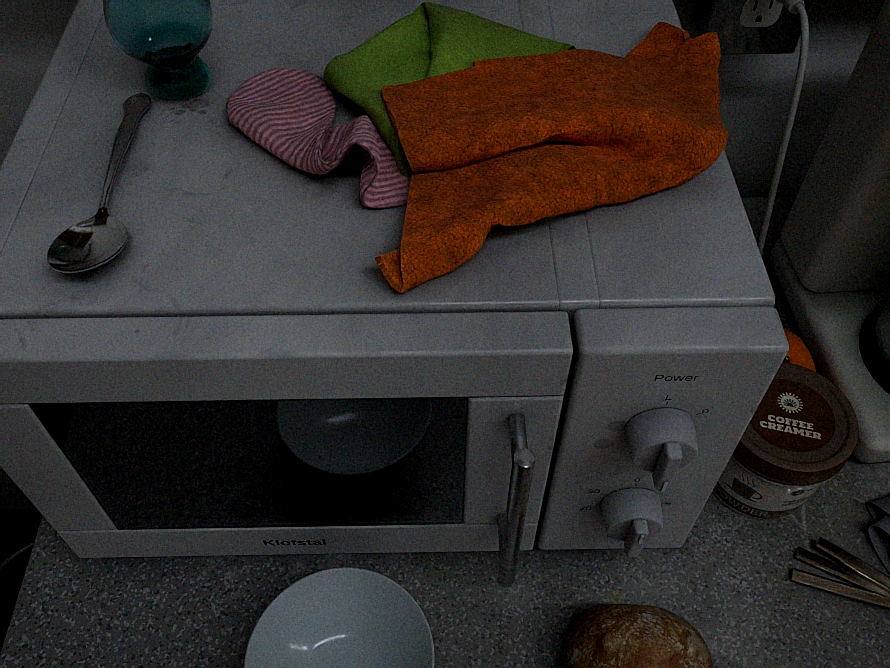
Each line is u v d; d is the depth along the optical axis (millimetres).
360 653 563
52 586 631
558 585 631
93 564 642
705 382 457
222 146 532
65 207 498
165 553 624
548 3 636
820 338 732
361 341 437
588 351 435
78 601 624
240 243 479
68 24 620
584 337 439
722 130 498
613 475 539
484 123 491
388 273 444
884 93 614
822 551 641
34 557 646
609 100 502
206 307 451
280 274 464
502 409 475
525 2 636
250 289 458
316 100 552
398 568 639
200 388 454
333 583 566
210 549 620
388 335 440
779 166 688
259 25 618
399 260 453
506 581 563
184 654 600
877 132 626
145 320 447
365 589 566
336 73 542
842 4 751
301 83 566
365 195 488
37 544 652
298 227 487
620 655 540
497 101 518
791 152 884
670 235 482
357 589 567
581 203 474
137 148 531
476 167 494
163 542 609
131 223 489
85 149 531
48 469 521
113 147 518
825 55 792
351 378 449
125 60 591
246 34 611
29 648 603
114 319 447
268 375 445
